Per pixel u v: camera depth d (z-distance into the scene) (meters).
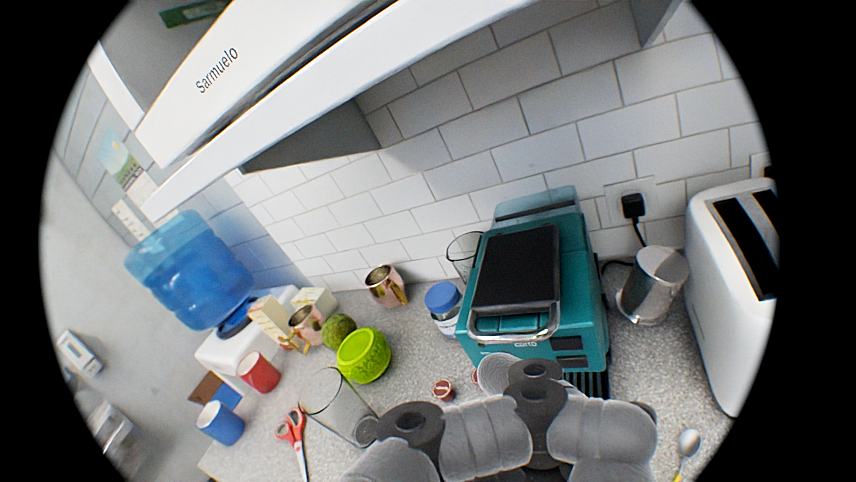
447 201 0.692
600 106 0.473
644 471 0.076
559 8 0.411
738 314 0.265
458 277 0.826
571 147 0.530
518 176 0.599
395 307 0.854
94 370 1.304
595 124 0.492
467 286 0.402
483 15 0.115
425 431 0.094
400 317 0.812
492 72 0.500
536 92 0.496
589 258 0.346
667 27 0.371
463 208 0.689
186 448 1.657
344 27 0.195
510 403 0.099
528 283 0.320
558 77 0.470
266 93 0.262
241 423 0.746
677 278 0.406
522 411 0.095
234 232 1.107
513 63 0.481
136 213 1.330
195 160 0.233
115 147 1.051
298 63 0.222
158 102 0.252
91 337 1.392
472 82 0.521
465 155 0.610
